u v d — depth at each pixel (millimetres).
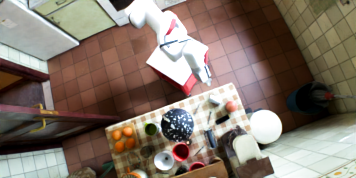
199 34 2154
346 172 623
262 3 2121
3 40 1661
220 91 1258
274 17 2074
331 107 1749
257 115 1520
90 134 2120
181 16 2223
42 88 2314
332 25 1390
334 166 720
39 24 1691
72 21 1879
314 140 1200
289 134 1693
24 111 905
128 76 2179
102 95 2181
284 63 1974
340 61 1442
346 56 1356
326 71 1662
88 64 2277
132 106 2112
